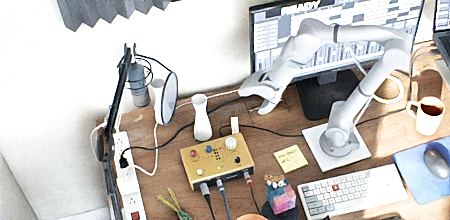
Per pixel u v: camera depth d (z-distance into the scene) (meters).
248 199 1.768
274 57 1.778
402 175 1.789
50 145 2.044
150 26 1.772
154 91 1.842
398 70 2.047
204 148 1.824
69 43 1.735
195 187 1.773
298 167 1.825
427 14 2.056
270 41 1.724
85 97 1.918
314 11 1.679
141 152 1.888
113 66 1.852
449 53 1.907
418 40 2.150
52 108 1.914
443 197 1.736
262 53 1.752
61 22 1.669
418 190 1.753
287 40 1.607
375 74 1.570
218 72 1.999
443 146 1.846
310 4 1.655
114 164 1.864
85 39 1.741
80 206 2.361
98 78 1.872
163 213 1.751
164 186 1.808
